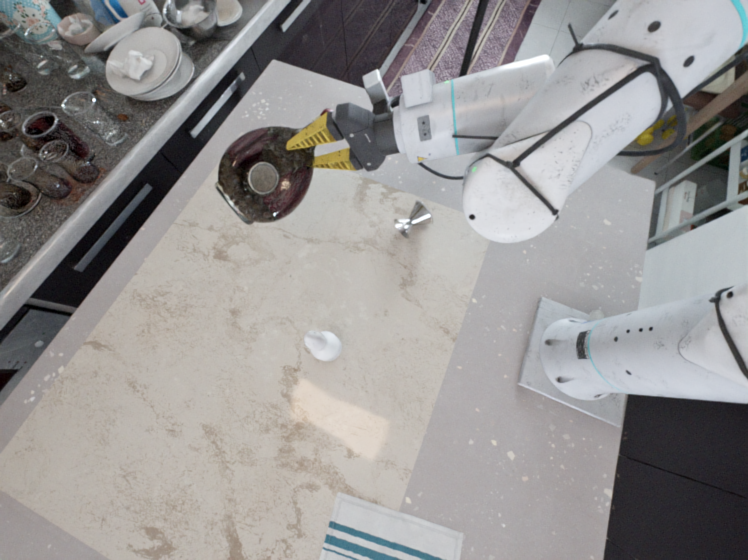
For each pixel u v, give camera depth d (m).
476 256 0.675
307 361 0.598
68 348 0.608
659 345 0.357
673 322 0.346
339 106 0.408
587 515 0.513
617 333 0.425
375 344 0.610
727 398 0.316
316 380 0.586
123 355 0.602
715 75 0.302
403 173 0.753
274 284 0.653
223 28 0.844
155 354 0.603
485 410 0.569
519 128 0.287
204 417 0.564
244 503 0.518
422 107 0.383
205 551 0.496
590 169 0.281
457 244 0.685
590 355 0.472
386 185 0.740
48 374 0.591
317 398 0.575
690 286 1.098
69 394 0.578
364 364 0.596
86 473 0.534
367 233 0.695
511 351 0.606
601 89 0.247
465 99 0.365
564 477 0.532
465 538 0.503
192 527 0.507
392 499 0.520
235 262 0.671
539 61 0.344
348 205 0.720
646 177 1.750
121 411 0.568
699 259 1.109
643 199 0.727
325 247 0.683
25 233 0.626
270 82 0.860
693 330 0.314
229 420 0.562
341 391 0.579
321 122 0.428
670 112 1.919
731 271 0.976
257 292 0.647
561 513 0.514
